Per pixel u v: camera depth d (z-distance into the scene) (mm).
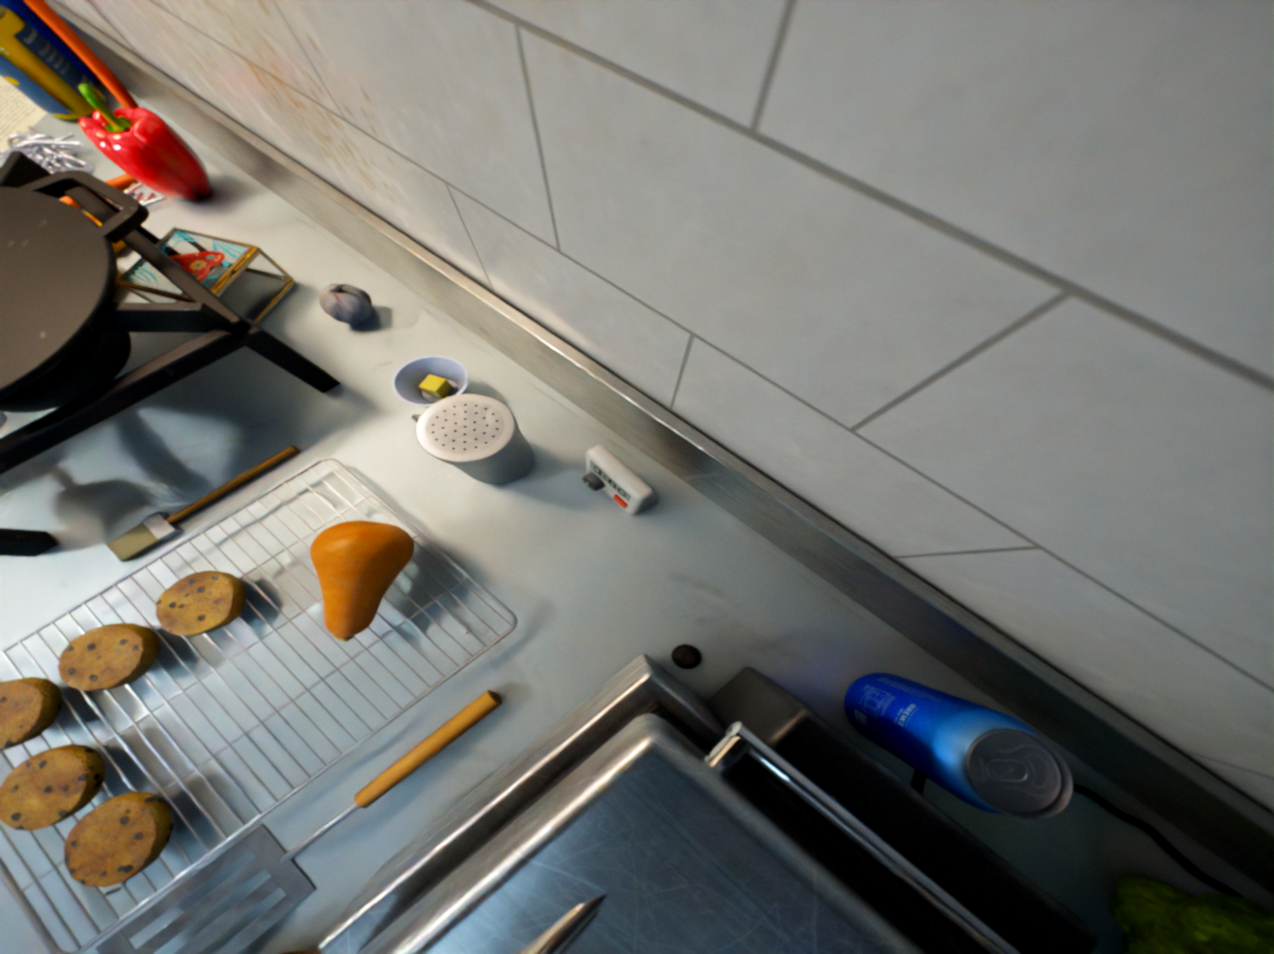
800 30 93
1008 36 76
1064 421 127
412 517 389
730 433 281
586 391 364
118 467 408
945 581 257
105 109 429
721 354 213
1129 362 105
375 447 412
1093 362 110
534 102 158
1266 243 76
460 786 322
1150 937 250
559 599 365
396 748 330
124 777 311
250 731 322
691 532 383
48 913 299
